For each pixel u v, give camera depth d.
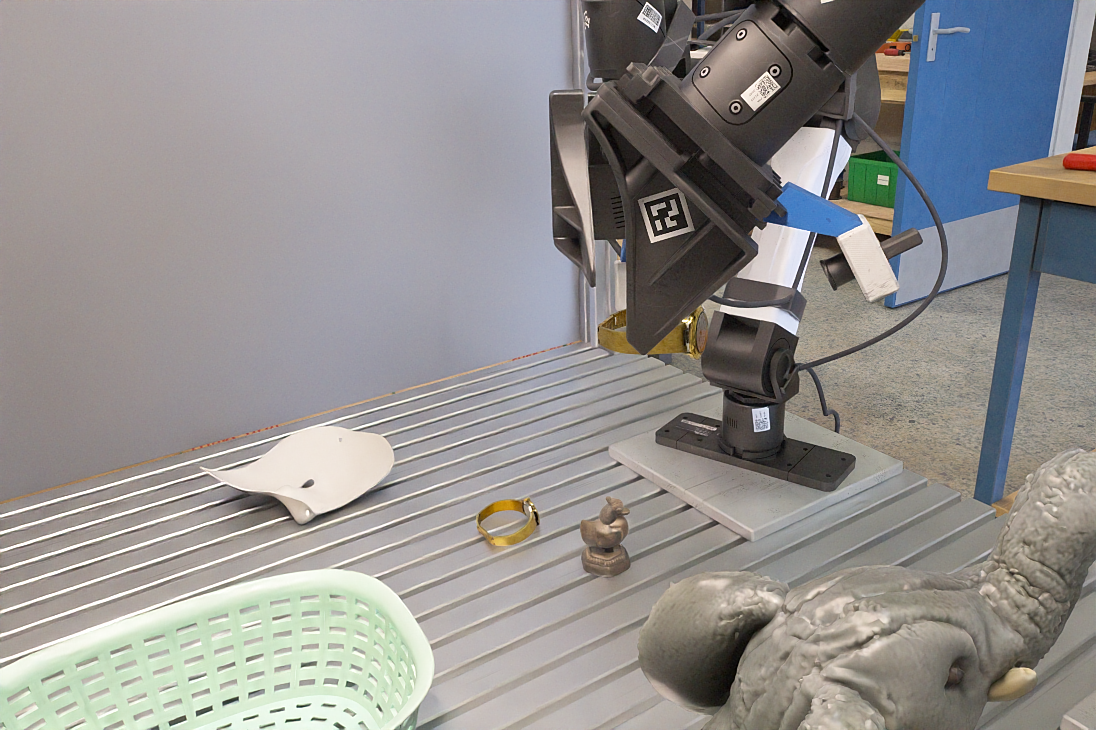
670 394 1.141
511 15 1.119
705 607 0.447
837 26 0.395
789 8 0.399
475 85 1.120
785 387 0.879
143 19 0.902
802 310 0.895
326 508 0.906
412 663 0.597
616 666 0.686
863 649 0.387
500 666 0.692
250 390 1.077
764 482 0.902
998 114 3.562
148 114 0.930
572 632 0.725
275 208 1.029
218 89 0.959
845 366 3.072
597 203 0.603
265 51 0.974
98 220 0.933
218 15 0.938
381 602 0.639
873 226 4.049
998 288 3.759
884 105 4.459
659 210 0.425
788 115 0.416
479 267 1.201
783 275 0.873
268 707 0.658
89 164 0.914
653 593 0.767
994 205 3.731
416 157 1.105
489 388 1.183
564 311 1.300
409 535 0.867
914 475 0.930
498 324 1.244
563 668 0.687
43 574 0.833
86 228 0.929
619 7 0.613
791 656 0.407
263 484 0.959
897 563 0.794
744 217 0.490
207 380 1.045
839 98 0.858
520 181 1.196
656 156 0.401
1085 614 0.718
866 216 4.067
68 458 0.986
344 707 0.655
